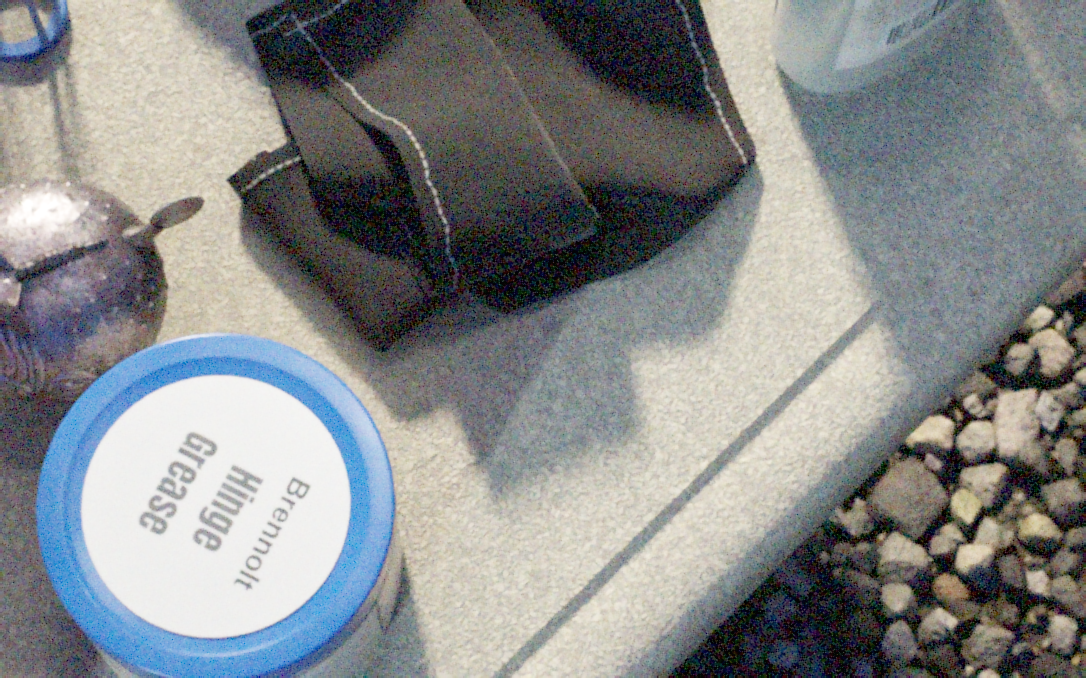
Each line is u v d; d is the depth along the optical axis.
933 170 0.817
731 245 0.809
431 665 0.773
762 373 0.798
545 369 0.798
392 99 0.800
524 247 0.777
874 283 0.807
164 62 0.822
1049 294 0.832
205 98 0.819
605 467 0.790
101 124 0.817
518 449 0.791
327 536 0.706
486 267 0.776
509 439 0.792
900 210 0.813
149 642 0.697
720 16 0.829
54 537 0.704
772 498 0.788
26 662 0.771
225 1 0.828
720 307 0.804
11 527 0.782
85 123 0.817
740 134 0.815
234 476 0.710
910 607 1.539
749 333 0.802
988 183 0.816
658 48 0.825
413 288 0.787
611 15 0.825
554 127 0.799
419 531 0.784
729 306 0.804
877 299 0.805
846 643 1.528
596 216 0.787
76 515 0.707
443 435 0.792
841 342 0.803
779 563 0.809
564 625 0.779
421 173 0.770
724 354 0.800
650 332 0.801
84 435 0.712
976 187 0.815
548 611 0.778
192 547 0.705
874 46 0.788
